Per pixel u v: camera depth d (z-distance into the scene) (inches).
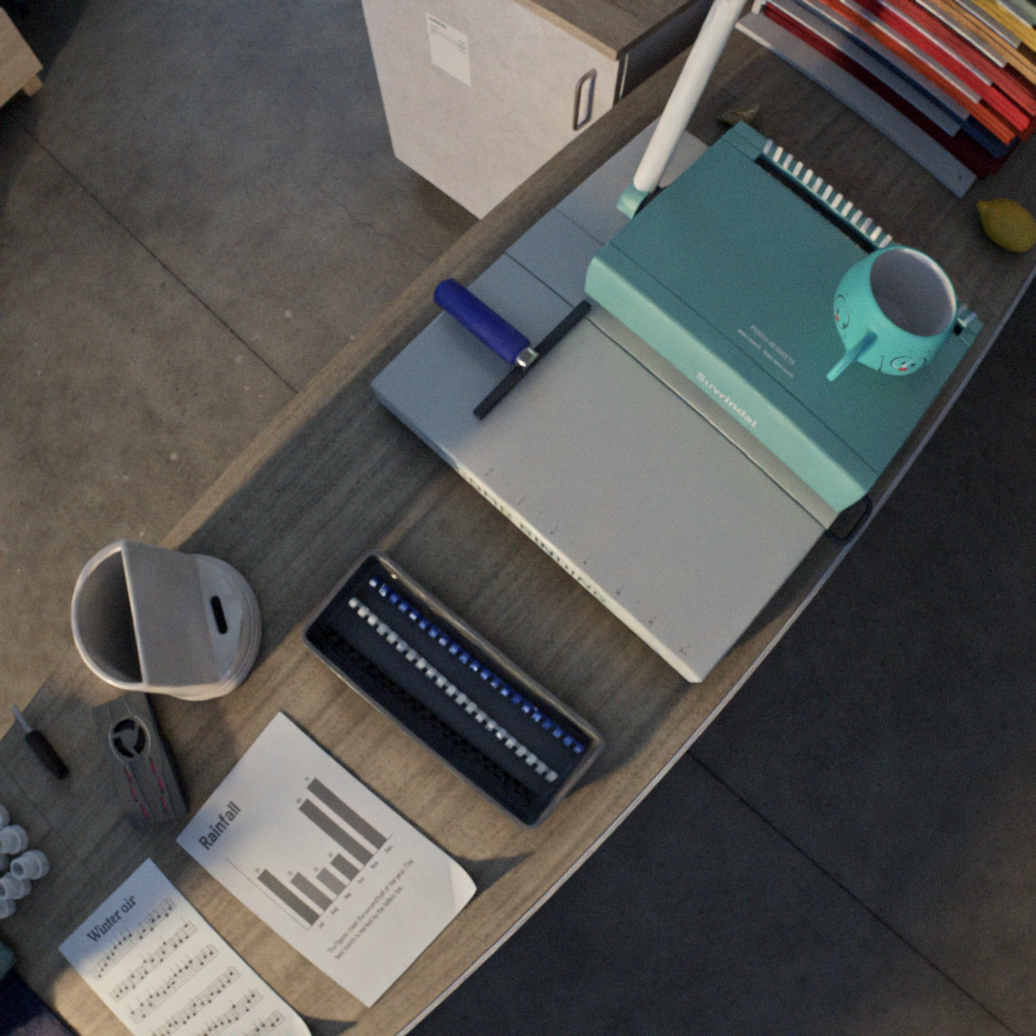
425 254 77.77
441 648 35.81
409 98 63.63
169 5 85.47
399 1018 32.76
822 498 33.84
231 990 32.81
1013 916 65.77
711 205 33.36
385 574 36.39
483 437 35.09
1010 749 69.00
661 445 35.05
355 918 33.60
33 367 75.93
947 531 72.93
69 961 32.77
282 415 37.82
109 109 82.17
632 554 34.20
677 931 66.39
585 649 35.91
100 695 35.37
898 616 71.47
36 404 75.17
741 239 33.06
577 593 36.35
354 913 33.64
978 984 64.50
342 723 35.29
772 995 65.04
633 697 35.53
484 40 48.90
